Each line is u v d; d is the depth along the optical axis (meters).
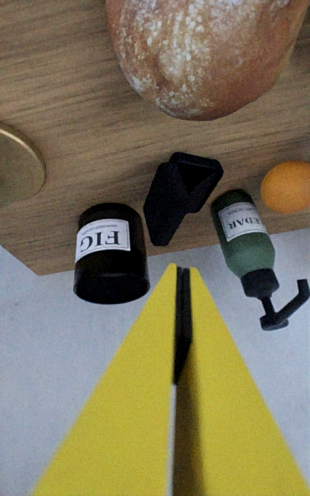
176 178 0.195
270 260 0.229
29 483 0.251
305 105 0.198
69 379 0.297
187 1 0.099
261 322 0.212
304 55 0.169
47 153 0.210
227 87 0.124
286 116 0.204
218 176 0.231
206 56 0.111
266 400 0.254
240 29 0.103
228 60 0.111
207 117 0.151
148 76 0.128
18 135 0.185
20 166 0.201
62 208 0.266
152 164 0.231
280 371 0.265
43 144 0.203
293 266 0.324
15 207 0.257
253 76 0.123
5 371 0.314
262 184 0.240
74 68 0.161
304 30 0.158
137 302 0.334
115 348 0.307
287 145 0.228
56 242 0.314
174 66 0.116
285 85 0.184
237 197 0.261
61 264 0.359
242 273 0.234
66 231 0.298
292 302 0.176
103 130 0.198
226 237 0.249
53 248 0.324
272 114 0.202
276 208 0.233
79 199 0.258
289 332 0.284
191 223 0.311
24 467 0.258
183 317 0.059
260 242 0.230
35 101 0.175
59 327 0.334
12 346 0.331
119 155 0.219
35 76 0.163
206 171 0.229
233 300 0.314
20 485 0.251
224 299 0.317
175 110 0.147
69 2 0.136
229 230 0.247
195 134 0.210
